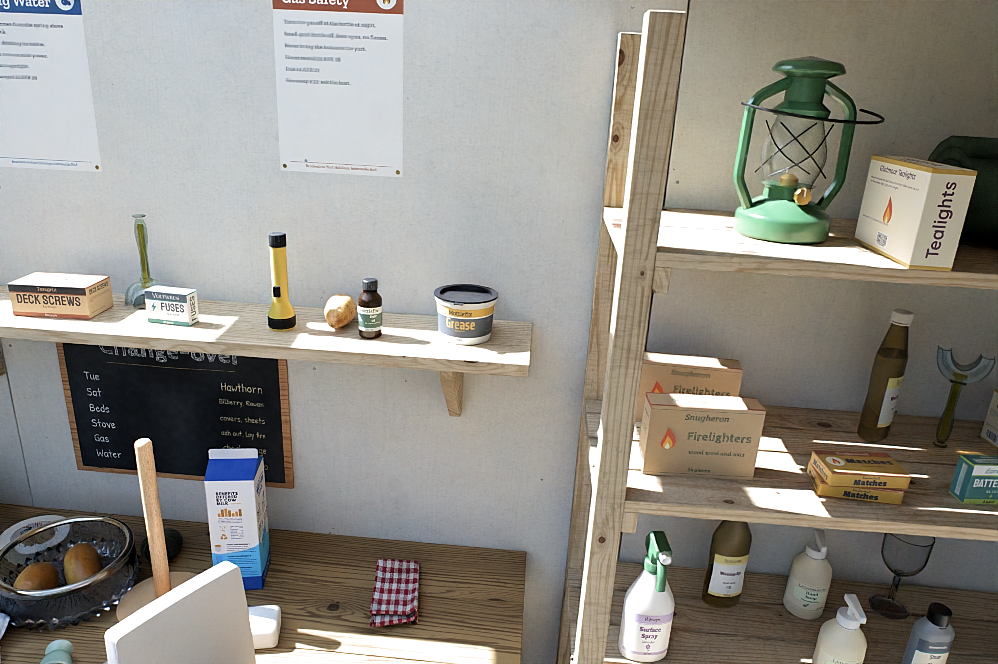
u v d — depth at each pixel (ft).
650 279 2.719
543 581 4.653
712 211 3.701
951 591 4.374
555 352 4.114
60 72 3.792
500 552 4.544
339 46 3.644
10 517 4.620
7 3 3.693
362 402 4.316
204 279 4.128
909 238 2.639
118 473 4.594
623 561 4.555
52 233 4.105
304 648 3.700
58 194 4.023
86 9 3.676
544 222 3.868
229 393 4.332
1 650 3.567
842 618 3.481
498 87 3.654
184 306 3.669
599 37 3.539
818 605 4.034
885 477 3.090
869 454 3.262
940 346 3.929
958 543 4.331
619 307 2.765
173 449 4.497
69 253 4.138
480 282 4.008
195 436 4.453
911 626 4.062
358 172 3.852
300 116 3.776
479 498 4.479
